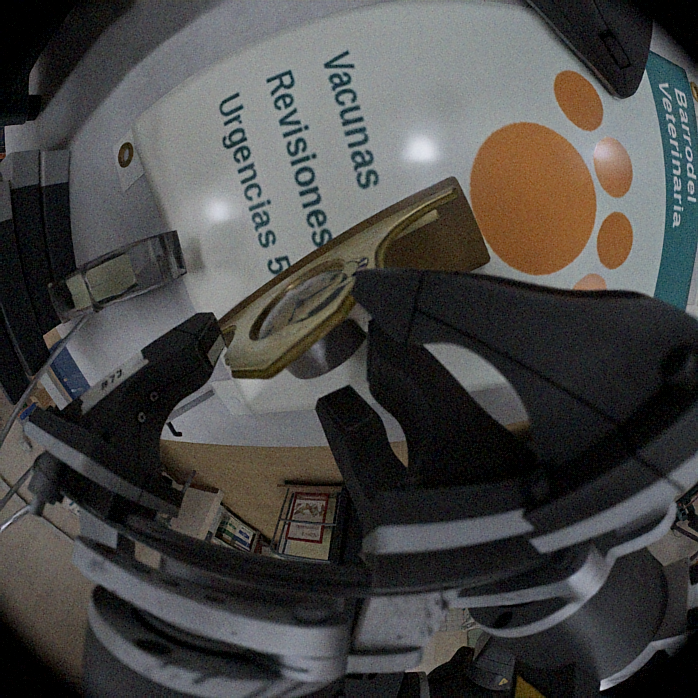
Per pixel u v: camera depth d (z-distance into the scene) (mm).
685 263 79
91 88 56
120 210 117
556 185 89
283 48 66
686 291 88
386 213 111
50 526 822
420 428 63
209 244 130
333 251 117
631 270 99
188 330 82
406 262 123
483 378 159
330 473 1887
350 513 320
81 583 804
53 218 98
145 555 1680
